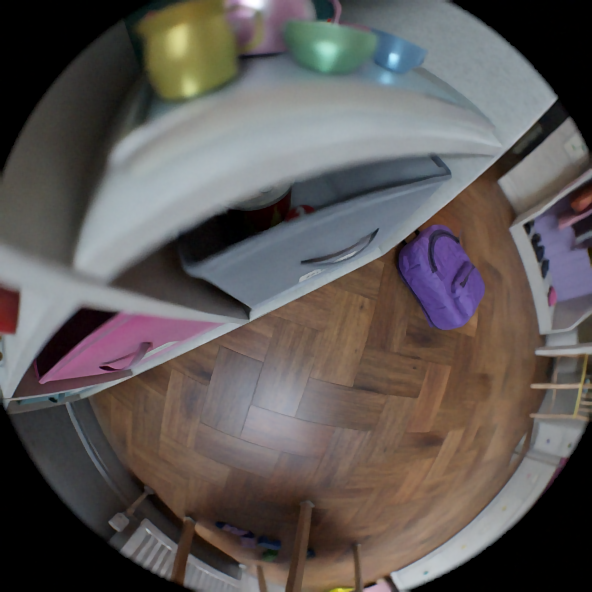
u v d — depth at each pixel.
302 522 0.244
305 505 0.311
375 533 0.277
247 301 0.281
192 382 0.397
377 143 0.058
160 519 0.202
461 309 0.361
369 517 0.310
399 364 0.444
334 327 0.453
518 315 0.518
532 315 0.533
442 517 0.269
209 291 0.198
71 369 0.113
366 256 0.425
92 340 0.098
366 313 0.466
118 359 0.199
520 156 1.296
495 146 0.080
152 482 0.285
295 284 0.342
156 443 0.336
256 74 0.055
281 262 0.196
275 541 0.256
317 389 0.419
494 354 0.468
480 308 0.501
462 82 0.074
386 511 0.316
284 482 0.349
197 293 0.159
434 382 0.437
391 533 0.270
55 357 0.116
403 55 0.055
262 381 0.414
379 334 0.457
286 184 0.322
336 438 0.392
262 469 0.356
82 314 0.218
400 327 0.465
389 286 0.486
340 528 0.295
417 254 0.394
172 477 0.309
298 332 0.445
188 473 0.324
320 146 0.051
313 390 0.418
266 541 0.242
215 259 0.120
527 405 0.416
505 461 0.330
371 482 0.356
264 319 0.446
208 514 0.279
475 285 0.353
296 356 0.433
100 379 0.215
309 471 0.363
